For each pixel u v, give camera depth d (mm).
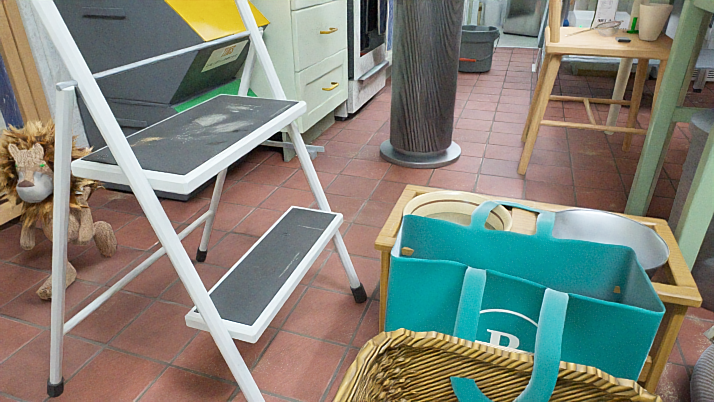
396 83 1726
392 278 731
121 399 872
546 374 524
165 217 629
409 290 739
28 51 1373
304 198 1573
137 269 948
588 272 766
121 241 1348
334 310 1083
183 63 1317
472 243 828
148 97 1406
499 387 570
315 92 1837
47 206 1043
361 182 1676
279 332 1021
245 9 881
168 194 1550
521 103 2510
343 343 992
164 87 1372
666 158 1840
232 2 1483
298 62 1649
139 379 912
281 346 985
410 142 1775
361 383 547
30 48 1381
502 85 2851
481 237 828
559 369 533
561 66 3285
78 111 1526
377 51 2399
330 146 1985
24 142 988
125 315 1073
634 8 1857
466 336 607
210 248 1315
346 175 1733
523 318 706
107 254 1255
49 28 539
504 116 2318
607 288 770
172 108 1394
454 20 1594
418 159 1795
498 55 3644
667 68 1170
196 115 836
